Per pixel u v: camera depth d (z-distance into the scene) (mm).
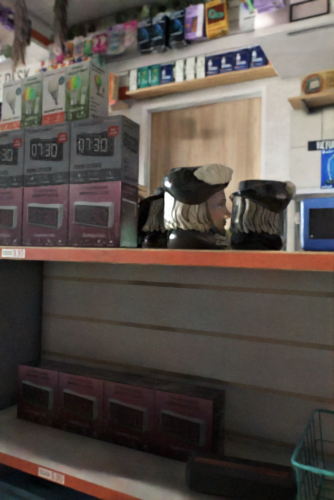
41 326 1158
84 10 3583
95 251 724
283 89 2945
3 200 922
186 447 797
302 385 838
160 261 665
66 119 859
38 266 1147
